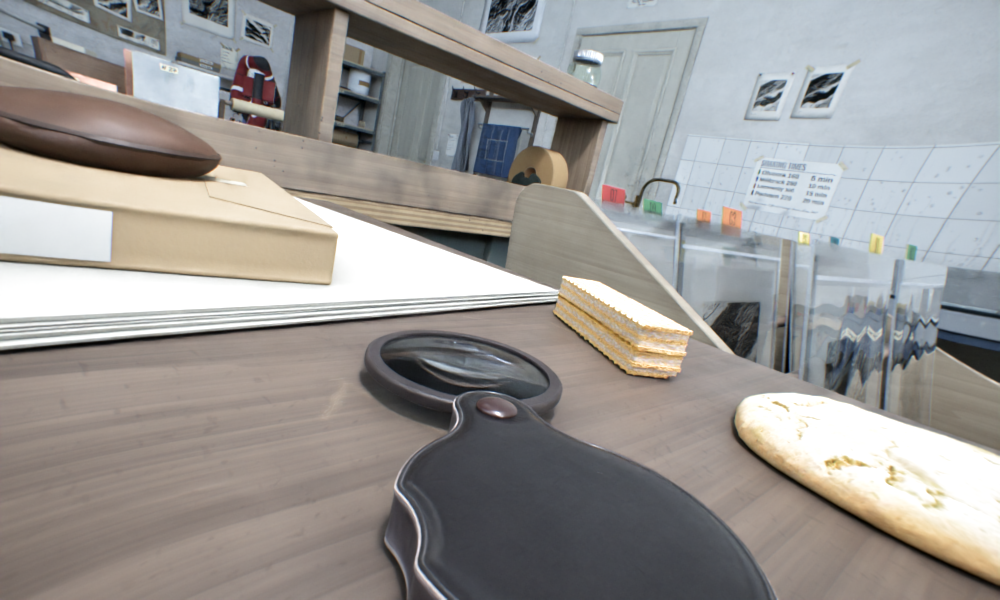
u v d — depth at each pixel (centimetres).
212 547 9.0
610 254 53.8
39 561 8.5
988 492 15.3
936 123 251.7
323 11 71.5
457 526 8.6
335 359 17.9
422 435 14.1
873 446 16.2
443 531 8.4
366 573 9.1
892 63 262.3
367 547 9.7
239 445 11.9
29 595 8.1
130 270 20.2
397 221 84.4
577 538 8.9
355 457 12.4
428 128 549.4
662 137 342.5
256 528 9.6
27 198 18.3
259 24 513.6
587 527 9.2
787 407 18.8
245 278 22.2
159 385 13.8
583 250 56.2
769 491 15.3
